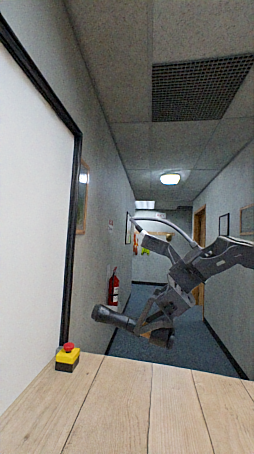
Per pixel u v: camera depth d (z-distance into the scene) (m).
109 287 2.149
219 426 0.574
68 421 0.559
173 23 1.034
